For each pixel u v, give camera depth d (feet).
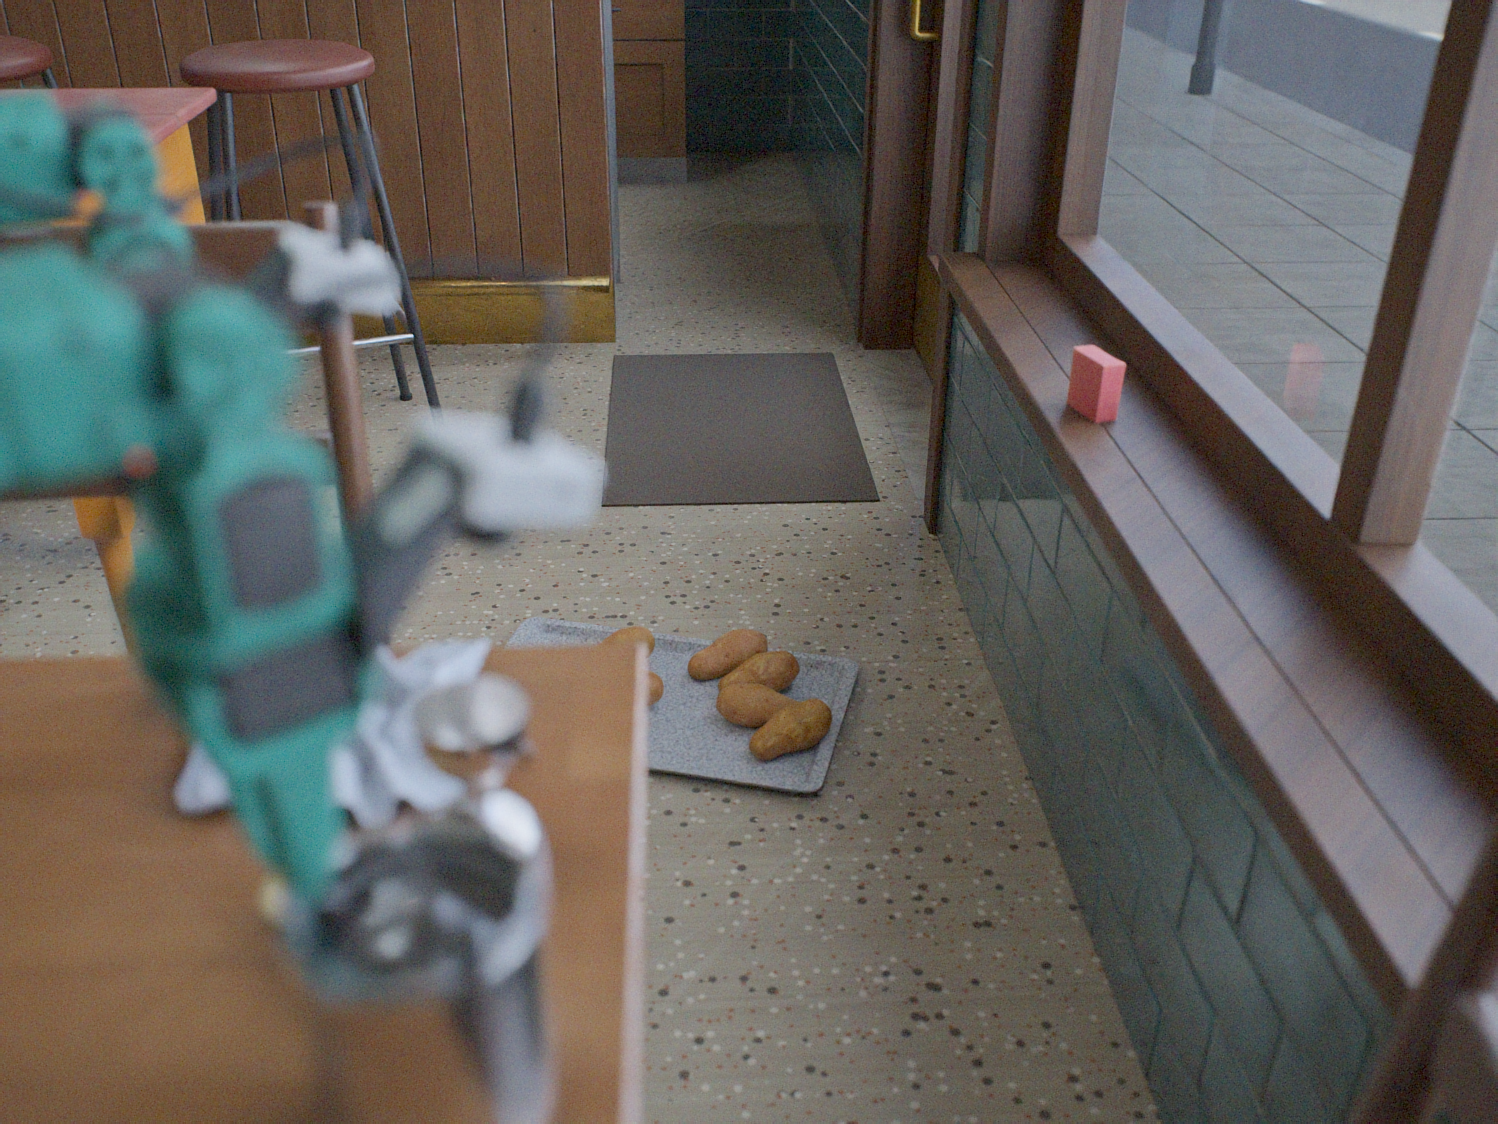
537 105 9.959
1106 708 4.876
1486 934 1.905
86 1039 1.564
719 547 7.851
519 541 7.897
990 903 5.291
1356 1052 3.104
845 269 11.894
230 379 0.948
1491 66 3.067
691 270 12.637
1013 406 6.112
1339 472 3.728
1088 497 4.378
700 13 16.294
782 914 5.229
